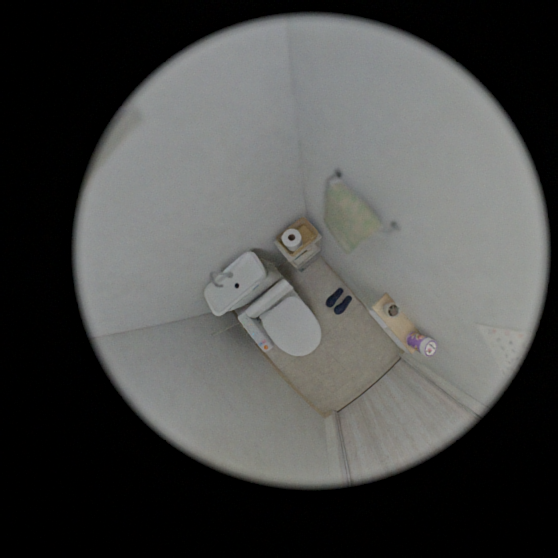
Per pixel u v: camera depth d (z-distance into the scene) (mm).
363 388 1083
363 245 509
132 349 317
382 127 167
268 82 180
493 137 66
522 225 79
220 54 97
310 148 351
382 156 207
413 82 89
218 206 362
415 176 183
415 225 249
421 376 800
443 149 121
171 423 235
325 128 255
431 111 100
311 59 137
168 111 119
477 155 91
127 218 177
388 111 140
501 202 94
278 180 456
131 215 181
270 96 209
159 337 480
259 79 167
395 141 169
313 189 529
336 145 272
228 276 643
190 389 424
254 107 212
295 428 661
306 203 709
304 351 830
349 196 298
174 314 586
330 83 160
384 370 1127
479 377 263
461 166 116
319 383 1117
